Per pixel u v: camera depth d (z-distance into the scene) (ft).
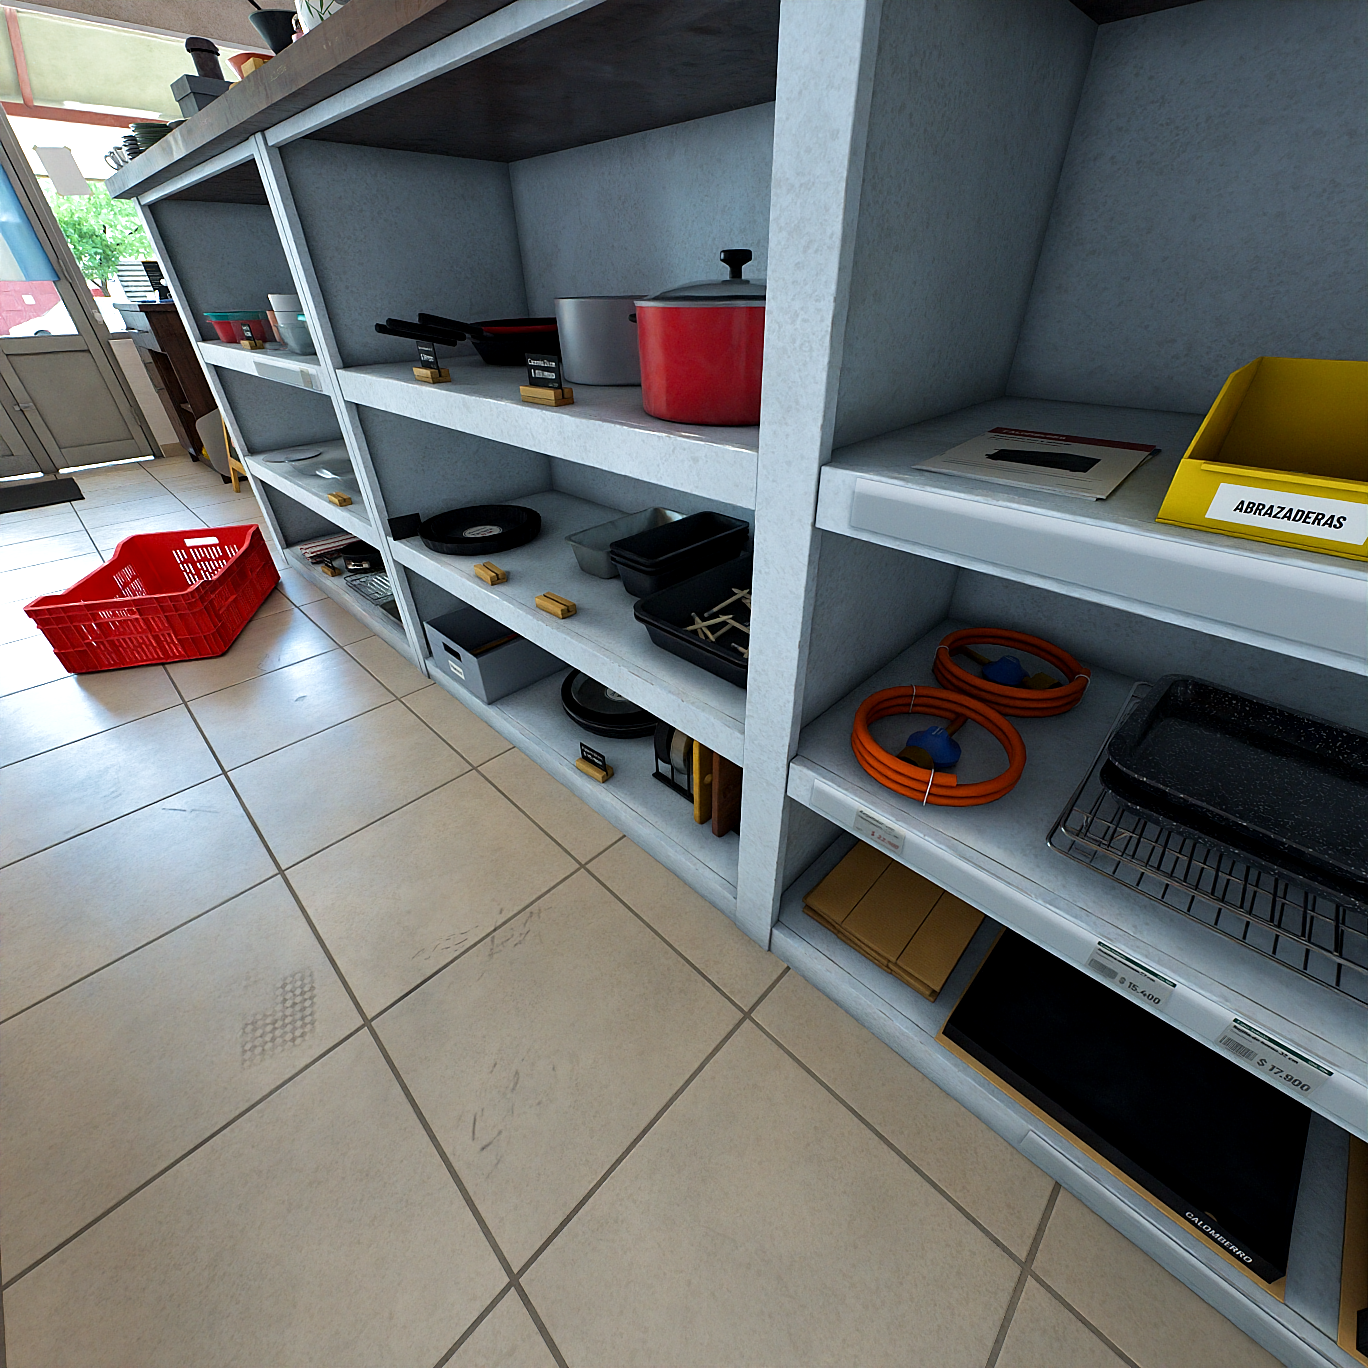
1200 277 2.221
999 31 1.753
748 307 2.056
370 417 4.407
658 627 3.034
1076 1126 2.294
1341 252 1.977
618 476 4.997
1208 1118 2.305
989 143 1.935
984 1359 1.991
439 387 3.269
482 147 3.898
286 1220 2.311
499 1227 2.286
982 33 1.701
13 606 6.858
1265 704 2.097
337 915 3.430
